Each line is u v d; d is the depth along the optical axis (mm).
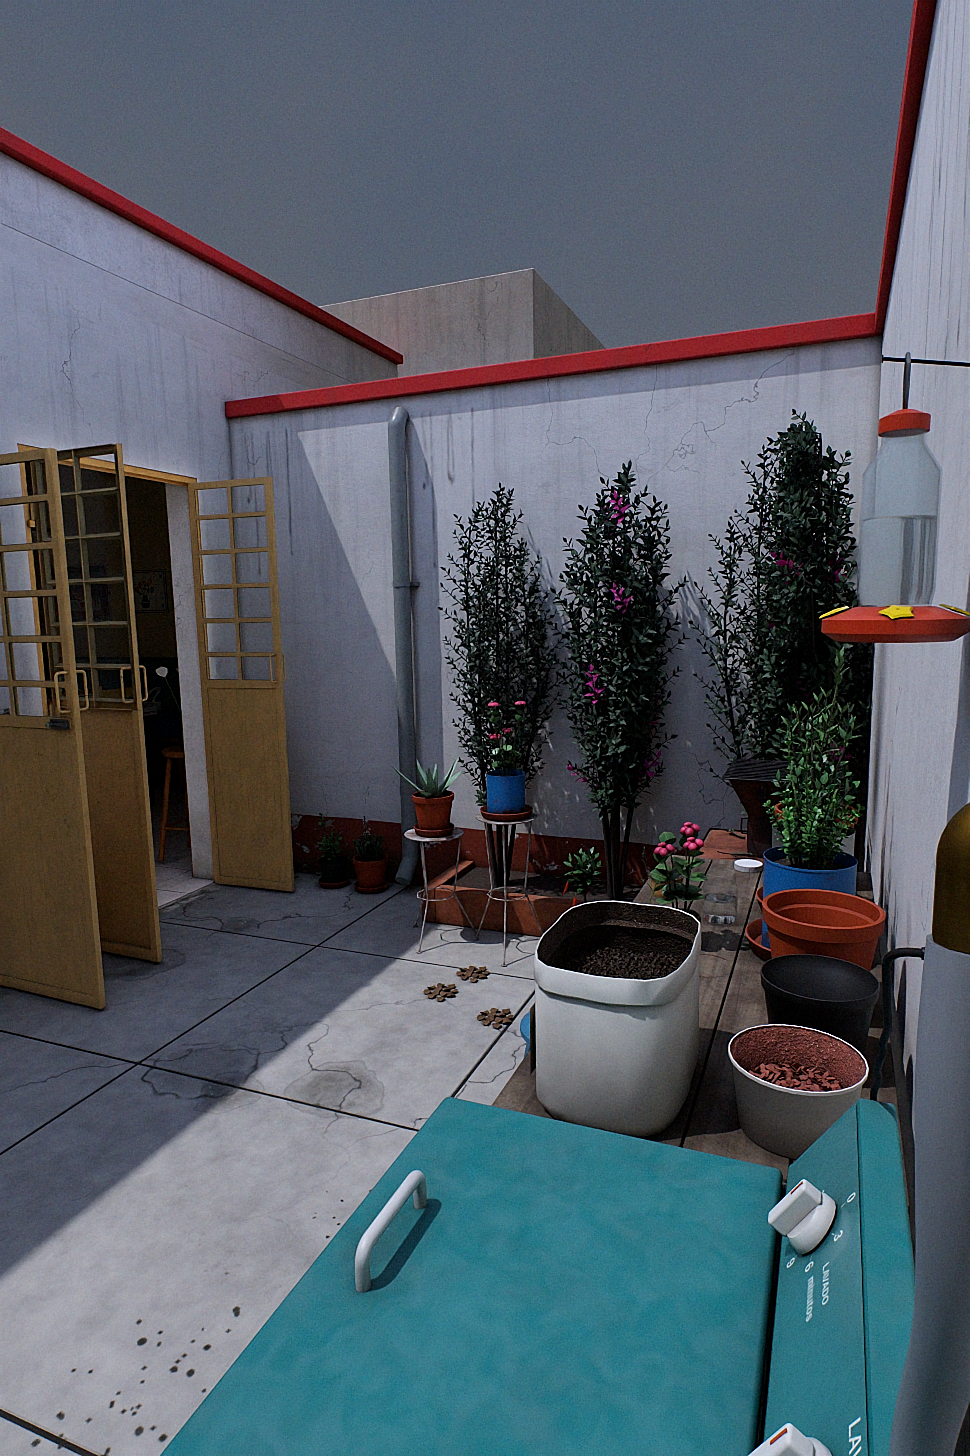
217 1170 2144
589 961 1188
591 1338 620
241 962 3424
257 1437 550
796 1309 605
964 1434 657
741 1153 976
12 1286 1784
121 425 3731
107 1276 1806
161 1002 3083
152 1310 1715
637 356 3540
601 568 3318
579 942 1226
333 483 4200
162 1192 2066
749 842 2596
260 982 3240
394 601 4059
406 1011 2976
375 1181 2091
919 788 1190
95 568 7081
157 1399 1520
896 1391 476
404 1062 2640
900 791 1518
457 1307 649
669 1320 634
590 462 3705
